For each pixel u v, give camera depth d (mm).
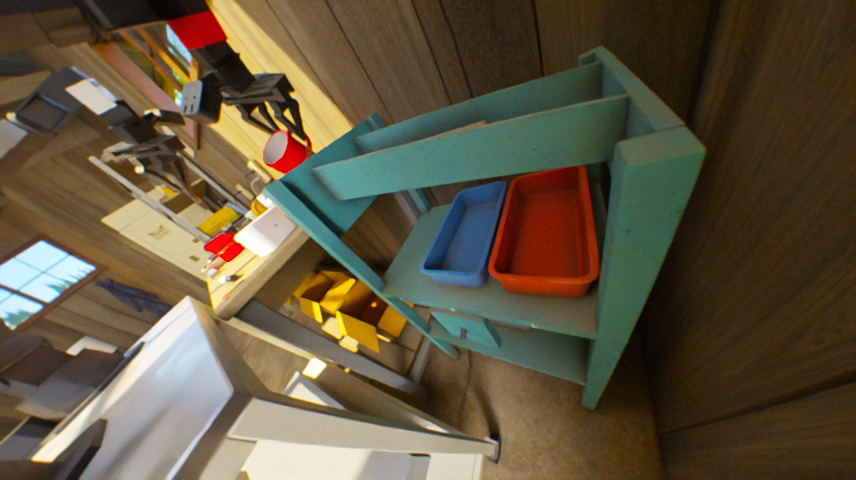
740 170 219
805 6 133
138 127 334
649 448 438
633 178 100
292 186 356
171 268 2558
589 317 243
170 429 125
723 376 247
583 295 256
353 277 1445
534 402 609
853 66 110
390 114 530
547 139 184
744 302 216
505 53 346
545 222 380
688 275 342
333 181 382
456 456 458
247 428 124
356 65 468
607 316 195
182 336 289
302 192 370
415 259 520
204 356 185
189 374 173
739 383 219
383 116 544
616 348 234
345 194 399
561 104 264
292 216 349
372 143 451
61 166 1883
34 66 1424
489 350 518
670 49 263
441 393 764
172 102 1094
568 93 253
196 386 149
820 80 129
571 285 240
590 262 232
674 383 379
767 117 179
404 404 619
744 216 214
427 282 437
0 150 235
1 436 1531
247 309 345
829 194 130
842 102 118
